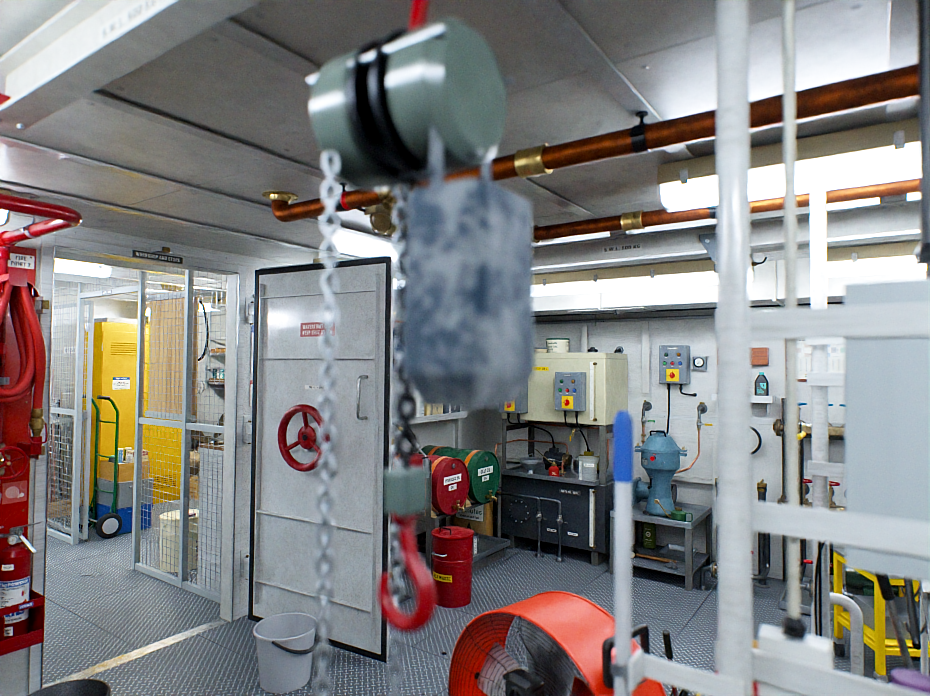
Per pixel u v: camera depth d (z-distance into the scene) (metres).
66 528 4.915
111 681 2.659
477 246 0.490
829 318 0.765
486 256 0.494
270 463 3.230
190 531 4.098
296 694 2.567
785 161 0.809
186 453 3.794
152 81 1.299
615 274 3.309
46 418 2.566
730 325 0.793
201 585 3.762
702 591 3.788
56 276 4.376
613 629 1.609
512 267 0.527
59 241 2.613
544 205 2.275
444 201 0.504
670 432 4.460
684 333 4.423
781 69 1.223
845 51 1.151
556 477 4.357
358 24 1.074
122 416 5.737
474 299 0.487
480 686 1.858
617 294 3.802
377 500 2.863
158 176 1.961
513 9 1.025
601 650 1.527
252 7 1.025
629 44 1.130
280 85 1.312
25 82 1.159
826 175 1.529
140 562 4.245
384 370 2.860
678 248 2.560
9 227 2.474
